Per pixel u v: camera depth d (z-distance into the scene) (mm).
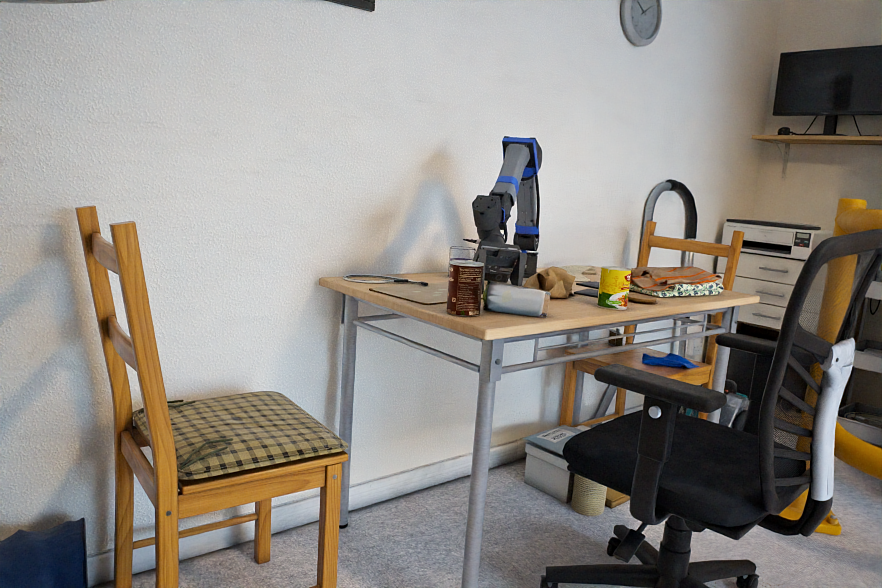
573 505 2182
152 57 1501
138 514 1666
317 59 1761
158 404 1162
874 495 2433
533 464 2324
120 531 1521
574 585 1764
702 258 3207
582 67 2425
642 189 2793
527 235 1970
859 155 3054
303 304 1865
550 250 2488
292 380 1885
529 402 2565
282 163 1751
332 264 1902
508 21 2160
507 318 1475
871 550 2032
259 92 1677
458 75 2069
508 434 2520
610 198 2664
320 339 1920
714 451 1527
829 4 3109
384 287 1740
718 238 3273
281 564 1765
